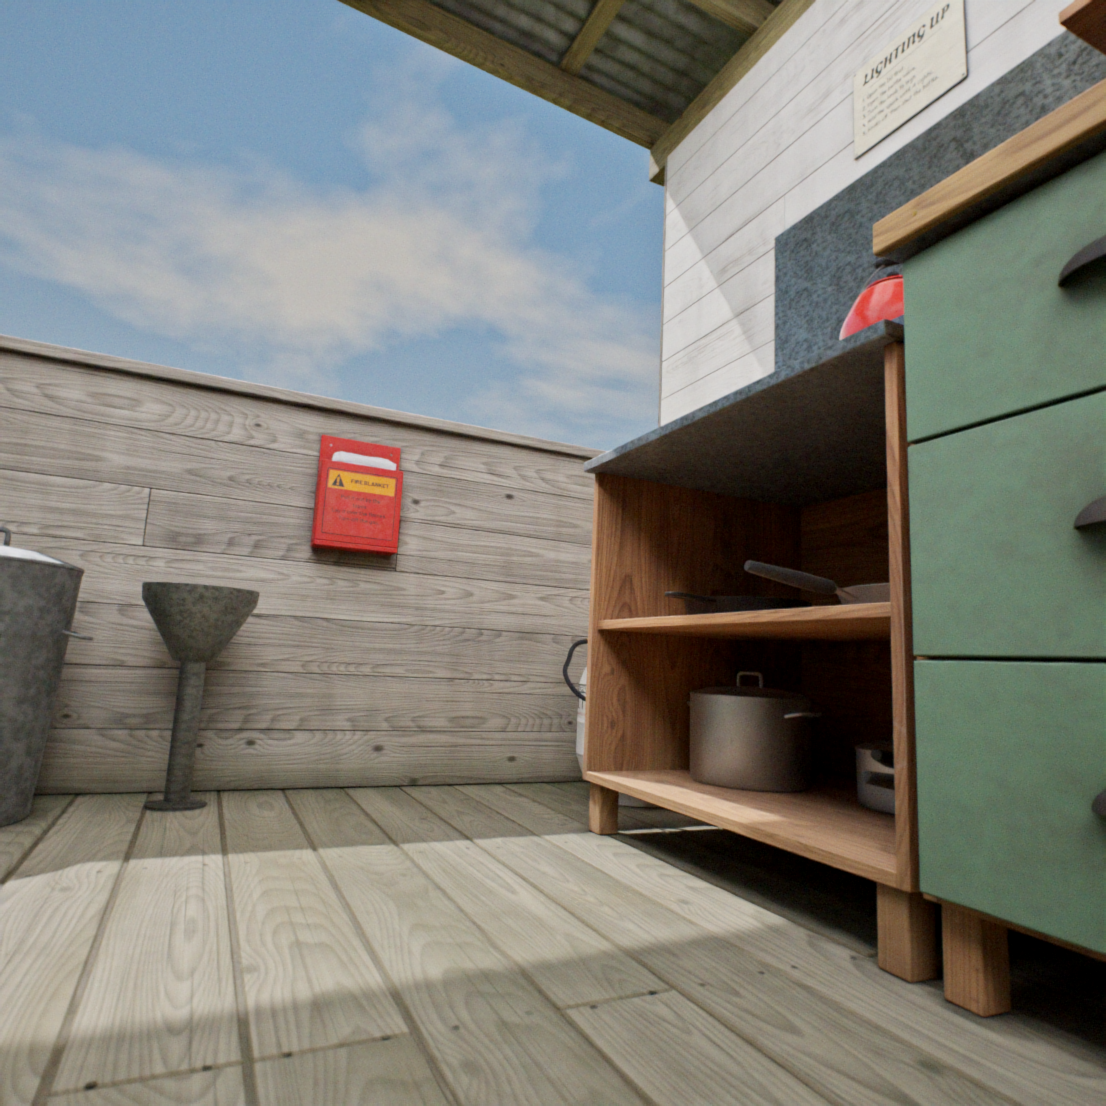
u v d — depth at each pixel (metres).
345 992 0.725
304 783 1.794
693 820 1.646
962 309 0.812
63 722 1.598
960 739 0.758
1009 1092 0.606
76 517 1.655
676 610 1.645
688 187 2.519
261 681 1.780
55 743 1.587
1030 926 0.676
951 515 0.796
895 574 0.876
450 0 2.489
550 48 2.634
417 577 1.978
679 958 0.853
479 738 1.999
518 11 2.503
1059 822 0.664
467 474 2.078
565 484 2.211
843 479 1.564
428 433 2.042
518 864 1.215
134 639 1.675
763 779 1.351
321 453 1.900
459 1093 0.566
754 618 1.111
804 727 1.396
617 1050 0.641
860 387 1.067
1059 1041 0.698
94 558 1.660
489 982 0.764
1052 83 1.375
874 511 1.636
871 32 1.823
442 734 1.956
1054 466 0.703
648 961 0.839
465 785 1.954
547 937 0.898
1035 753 0.690
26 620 1.302
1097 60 1.305
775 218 2.080
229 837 1.295
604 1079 0.595
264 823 1.413
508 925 0.932
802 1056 0.646
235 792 1.702
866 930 0.979
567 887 1.103
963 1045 0.681
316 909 0.955
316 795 1.714
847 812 1.188
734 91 2.333
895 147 1.713
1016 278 0.759
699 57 2.582
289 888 1.034
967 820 0.742
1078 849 0.648
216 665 1.741
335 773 1.827
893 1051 0.663
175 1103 0.536
